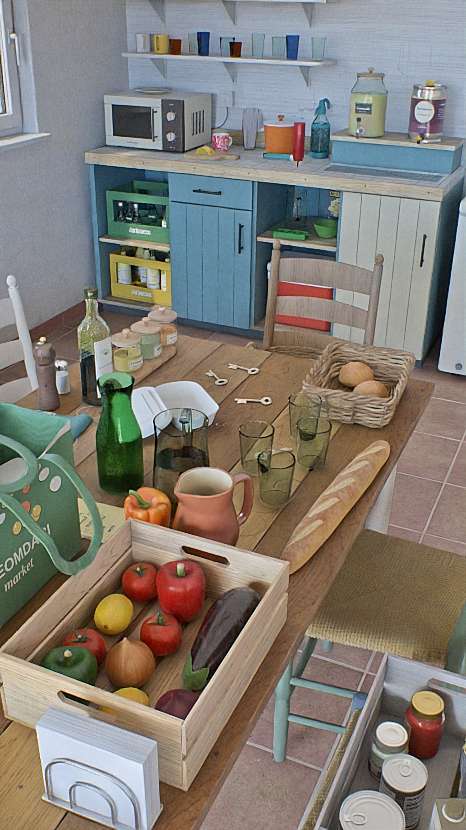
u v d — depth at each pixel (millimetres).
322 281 2718
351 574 1950
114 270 4638
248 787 1941
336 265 2681
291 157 4108
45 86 3977
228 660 1106
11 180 3891
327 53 4130
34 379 2470
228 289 4282
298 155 3931
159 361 2225
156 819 1018
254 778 1964
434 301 4017
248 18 4216
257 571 1317
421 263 3759
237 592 1272
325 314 2745
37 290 4255
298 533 1496
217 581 1363
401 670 1503
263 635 1240
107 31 4349
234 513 1430
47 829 1006
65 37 4038
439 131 3856
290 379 2170
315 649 2352
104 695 1045
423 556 2013
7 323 2377
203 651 1202
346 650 2350
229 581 1352
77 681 1065
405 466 3256
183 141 4213
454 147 3812
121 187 4555
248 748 2042
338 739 2071
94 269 4709
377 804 1258
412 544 2056
